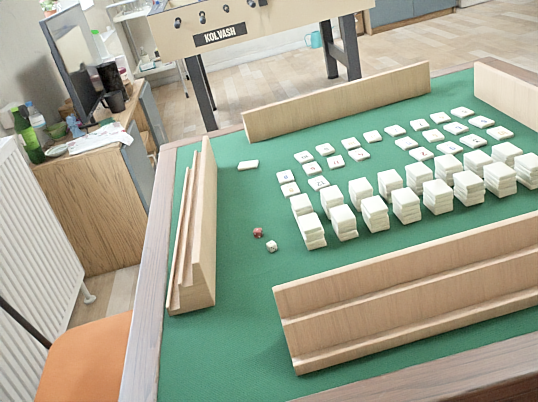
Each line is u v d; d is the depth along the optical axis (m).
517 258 0.492
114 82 2.340
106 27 3.684
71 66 2.024
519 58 3.272
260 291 0.611
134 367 0.542
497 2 4.782
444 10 4.793
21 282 1.407
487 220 0.630
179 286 0.588
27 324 1.042
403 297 0.490
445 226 0.640
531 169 0.652
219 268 0.675
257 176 0.901
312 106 1.033
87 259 2.083
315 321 0.487
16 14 2.211
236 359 0.522
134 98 2.443
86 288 1.951
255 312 0.580
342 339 0.494
